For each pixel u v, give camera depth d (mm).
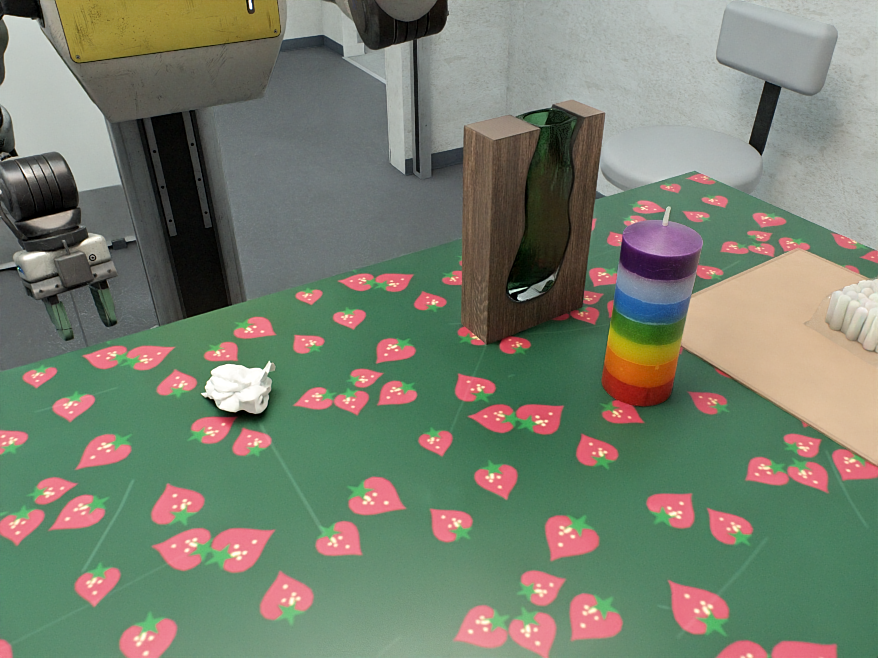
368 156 3007
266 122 3332
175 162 1237
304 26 4277
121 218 2355
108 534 536
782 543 526
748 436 615
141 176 1222
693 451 601
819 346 712
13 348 1953
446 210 2603
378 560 516
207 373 686
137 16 927
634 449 603
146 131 1187
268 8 1000
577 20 2434
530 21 2648
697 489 567
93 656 460
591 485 571
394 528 538
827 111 1772
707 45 2017
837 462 590
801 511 550
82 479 580
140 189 1234
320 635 470
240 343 724
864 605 486
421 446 607
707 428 623
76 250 914
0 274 2260
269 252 2365
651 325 600
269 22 1009
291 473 583
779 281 808
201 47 983
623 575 505
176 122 1207
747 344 715
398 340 727
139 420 635
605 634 469
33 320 2058
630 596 492
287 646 464
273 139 3163
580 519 544
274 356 707
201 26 969
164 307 1362
